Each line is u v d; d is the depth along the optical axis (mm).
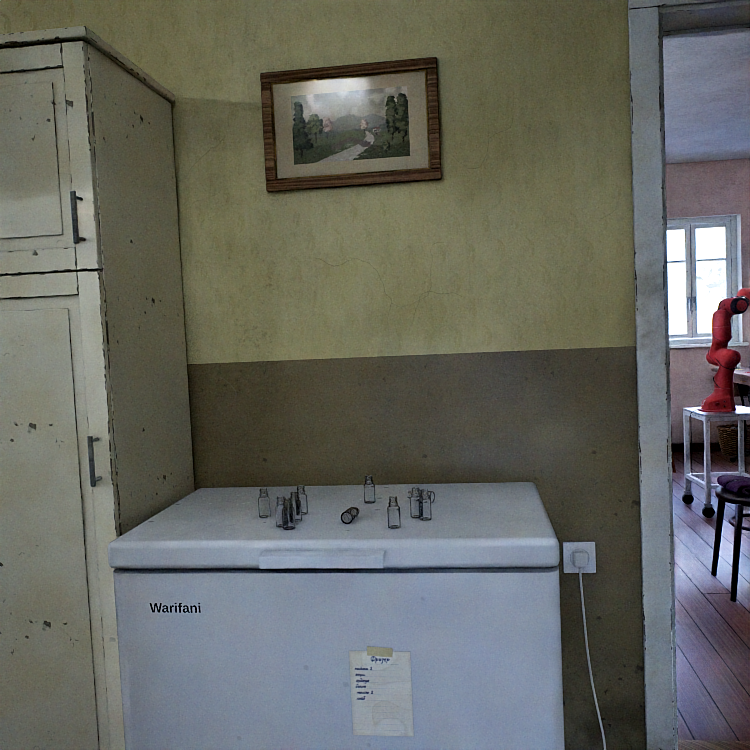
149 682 1522
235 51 2035
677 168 6676
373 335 2039
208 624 1497
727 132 5609
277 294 2065
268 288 2067
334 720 1477
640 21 1885
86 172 1601
